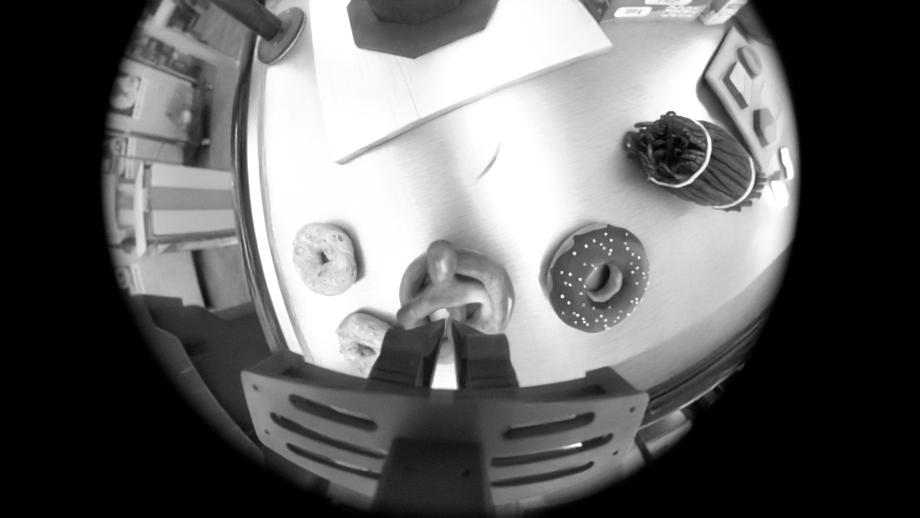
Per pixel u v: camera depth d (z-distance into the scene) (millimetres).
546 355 186
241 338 425
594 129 198
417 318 179
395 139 236
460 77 212
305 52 281
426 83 218
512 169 211
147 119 1138
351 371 225
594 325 146
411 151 232
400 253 225
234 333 419
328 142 254
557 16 198
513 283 201
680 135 128
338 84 240
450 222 218
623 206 186
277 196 266
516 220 206
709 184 119
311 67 274
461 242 214
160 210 505
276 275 258
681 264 164
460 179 220
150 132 1180
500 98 219
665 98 182
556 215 199
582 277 153
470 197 216
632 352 165
